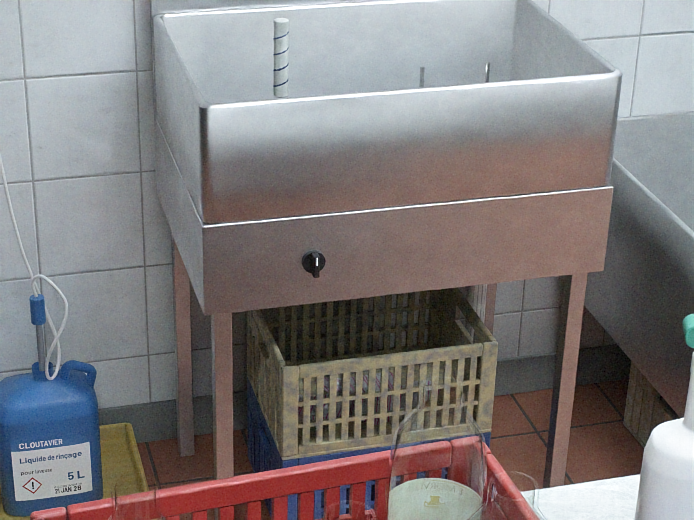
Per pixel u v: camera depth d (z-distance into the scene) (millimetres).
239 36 2697
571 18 2921
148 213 2865
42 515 1225
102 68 2711
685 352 2612
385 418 2712
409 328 2988
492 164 2437
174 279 2856
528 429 3162
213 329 2468
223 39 2691
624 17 2951
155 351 3006
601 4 2924
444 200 2444
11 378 2755
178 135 2488
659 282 2682
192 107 2320
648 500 1375
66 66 2692
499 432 3149
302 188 2364
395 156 2383
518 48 2832
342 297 2475
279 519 1304
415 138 2378
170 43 2508
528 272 2552
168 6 2651
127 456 2969
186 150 2421
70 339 2943
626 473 3028
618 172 2800
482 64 2853
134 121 2774
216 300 2413
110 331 2958
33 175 2768
